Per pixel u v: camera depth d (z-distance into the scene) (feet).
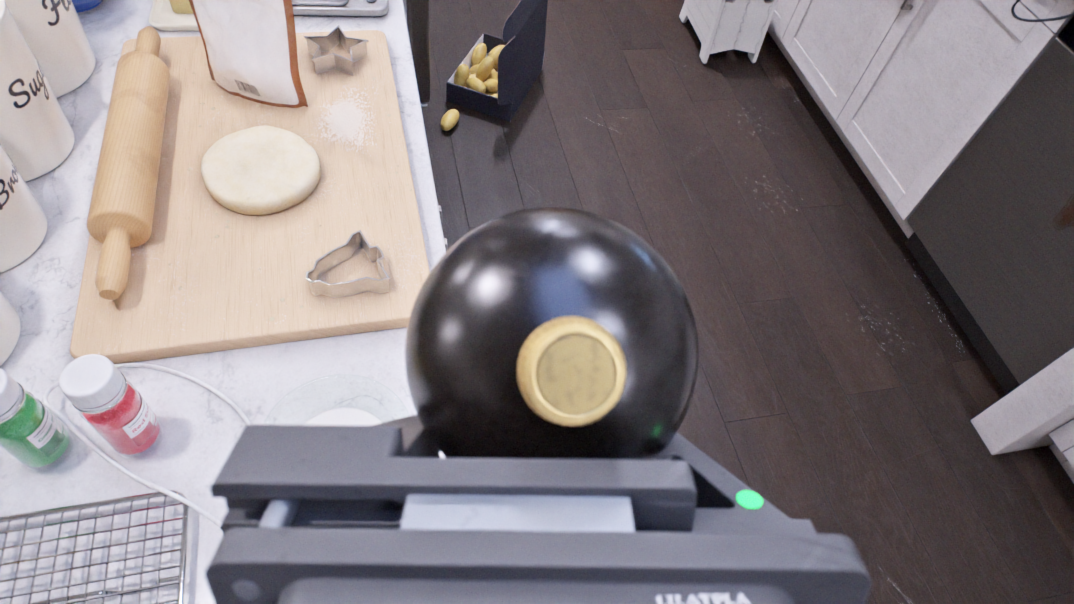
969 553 5.201
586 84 8.121
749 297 6.456
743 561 0.351
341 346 2.234
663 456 0.541
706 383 5.844
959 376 6.174
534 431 0.458
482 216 6.702
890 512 5.329
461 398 0.465
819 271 6.748
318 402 2.109
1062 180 5.174
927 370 6.176
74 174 2.543
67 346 2.130
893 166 6.859
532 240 0.476
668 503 0.402
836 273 6.757
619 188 7.138
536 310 0.454
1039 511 5.470
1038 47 5.245
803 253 6.869
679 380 0.486
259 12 2.475
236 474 0.406
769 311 6.383
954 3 5.964
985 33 5.698
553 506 0.394
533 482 0.399
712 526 0.475
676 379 0.483
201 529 1.855
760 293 6.500
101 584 1.750
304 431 0.439
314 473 0.406
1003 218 5.696
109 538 1.817
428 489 0.400
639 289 0.473
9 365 2.073
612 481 0.400
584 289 0.459
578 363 0.405
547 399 0.404
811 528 0.473
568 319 0.416
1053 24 5.113
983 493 5.511
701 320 6.236
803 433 5.659
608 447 0.470
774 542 0.361
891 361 6.192
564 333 0.406
